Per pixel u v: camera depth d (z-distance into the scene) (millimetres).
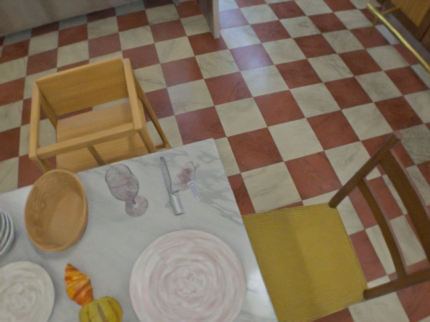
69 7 2241
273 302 960
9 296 703
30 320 675
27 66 2230
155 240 761
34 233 747
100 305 622
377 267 1437
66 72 1023
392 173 808
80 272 726
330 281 987
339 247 1043
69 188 852
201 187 857
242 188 1672
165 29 2379
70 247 749
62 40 2371
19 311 685
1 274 721
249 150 1790
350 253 1029
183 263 746
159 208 828
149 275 726
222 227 799
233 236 786
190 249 761
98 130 1188
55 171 813
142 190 855
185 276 730
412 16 2059
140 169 888
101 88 1132
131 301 687
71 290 681
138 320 686
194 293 710
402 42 1991
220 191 849
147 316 674
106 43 2319
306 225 1086
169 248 758
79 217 813
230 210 821
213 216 814
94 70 1053
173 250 757
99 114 1229
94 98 1163
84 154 1134
